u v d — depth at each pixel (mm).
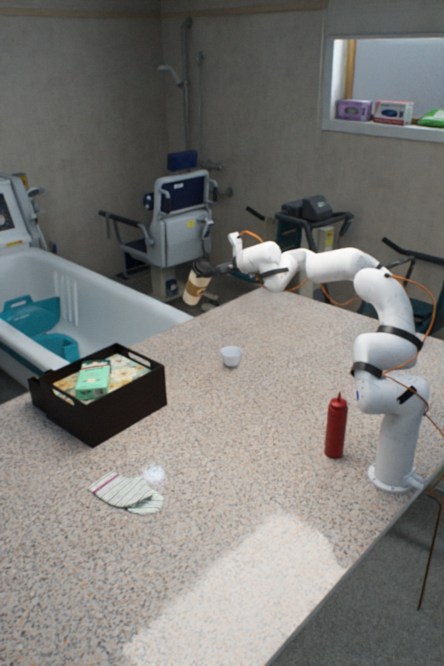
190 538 1347
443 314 3154
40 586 1232
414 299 3520
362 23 3325
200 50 4328
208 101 4448
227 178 4585
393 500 1450
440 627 2067
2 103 3879
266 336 2272
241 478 1531
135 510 1422
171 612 1171
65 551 1316
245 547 1320
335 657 1971
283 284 1723
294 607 1178
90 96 4310
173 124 4828
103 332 3356
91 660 1082
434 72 3316
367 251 3864
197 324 2378
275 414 1793
